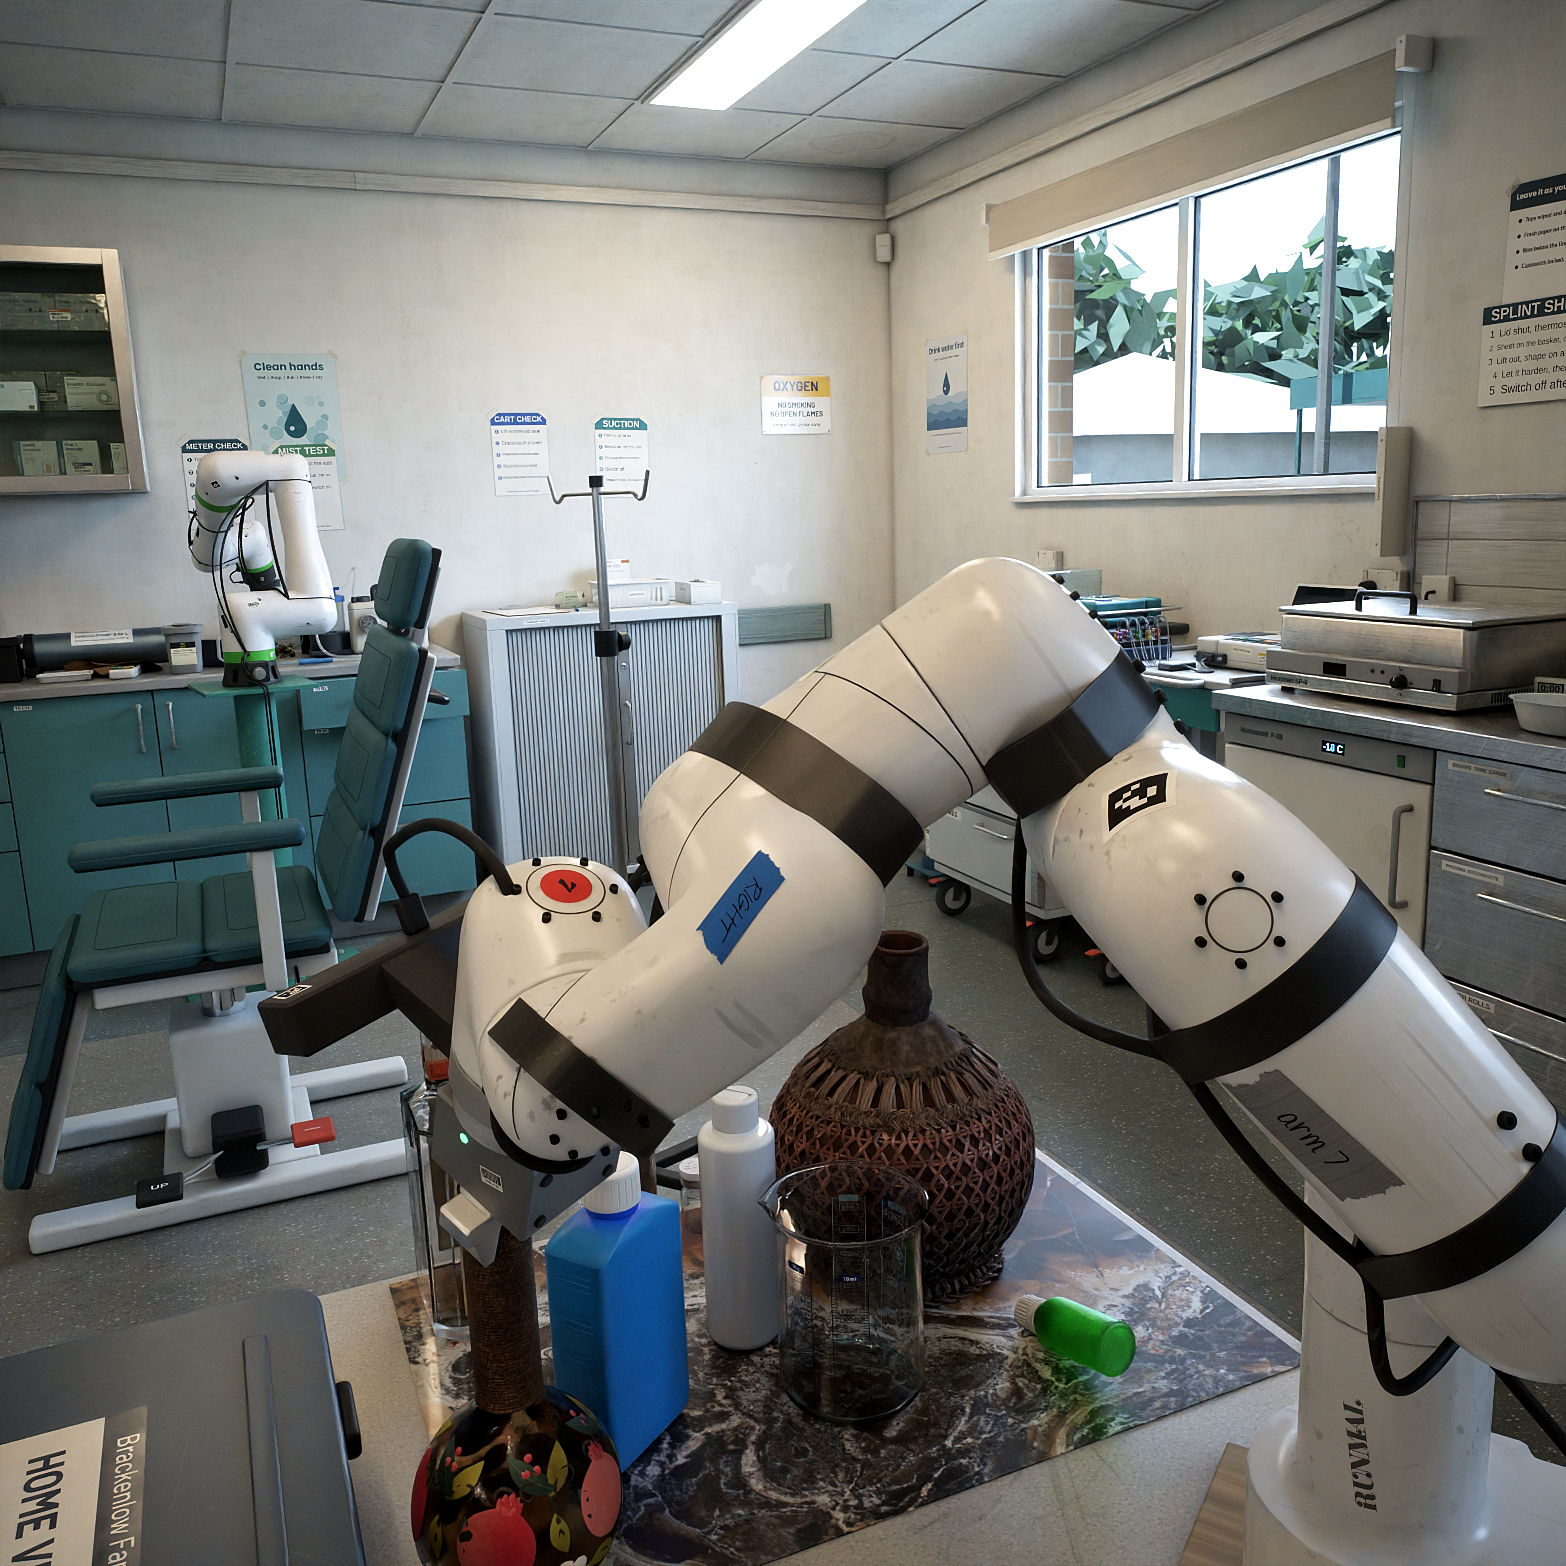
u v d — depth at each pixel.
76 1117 2.988
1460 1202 0.441
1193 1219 2.506
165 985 2.555
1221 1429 0.785
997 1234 0.907
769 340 5.148
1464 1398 0.569
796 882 0.478
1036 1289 0.927
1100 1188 2.630
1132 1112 2.946
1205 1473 0.750
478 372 4.733
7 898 3.886
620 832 2.406
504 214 4.681
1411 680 2.618
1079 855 0.471
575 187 4.738
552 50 3.739
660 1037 0.478
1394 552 3.177
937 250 4.952
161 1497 0.586
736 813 0.499
